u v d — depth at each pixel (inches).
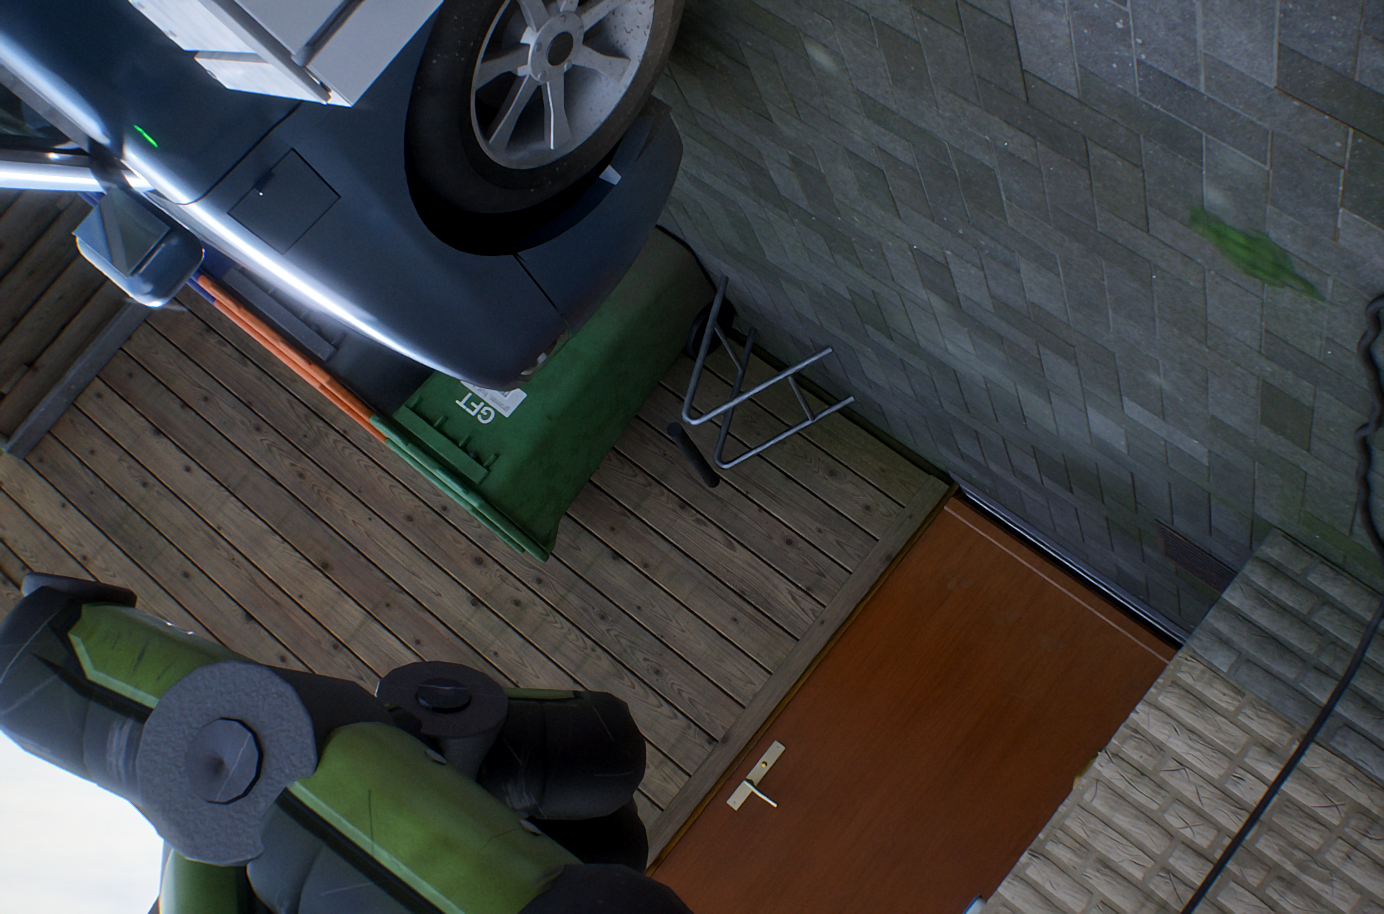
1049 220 123.23
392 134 108.96
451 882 5.56
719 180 174.64
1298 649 142.60
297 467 241.59
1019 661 208.48
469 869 5.57
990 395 173.72
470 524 231.95
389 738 5.94
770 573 219.09
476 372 132.45
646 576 223.55
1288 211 97.51
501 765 7.58
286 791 5.77
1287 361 115.36
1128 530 180.57
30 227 232.32
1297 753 136.19
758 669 215.32
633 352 209.96
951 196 132.71
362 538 235.32
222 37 54.99
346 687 6.31
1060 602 209.61
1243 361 120.49
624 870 5.74
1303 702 141.05
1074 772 202.55
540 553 215.47
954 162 126.51
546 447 205.51
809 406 225.40
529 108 126.19
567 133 125.04
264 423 245.35
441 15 108.95
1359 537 134.41
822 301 187.60
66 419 254.08
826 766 210.07
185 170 98.94
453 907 5.53
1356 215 92.63
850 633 214.85
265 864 5.76
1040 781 203.18
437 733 7.42
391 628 229.73
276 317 208.70
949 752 206.94
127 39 90.46
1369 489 123.77
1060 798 201.97
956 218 136.08
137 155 96.04
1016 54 104.42
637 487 227.62
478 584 228.70
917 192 137.25
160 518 244.37
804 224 167.20
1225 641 144.28
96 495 248.37
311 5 47.96
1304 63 83.72
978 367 167.44
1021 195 122.80
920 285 157.80
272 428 244.83
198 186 100.40
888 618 214.28
